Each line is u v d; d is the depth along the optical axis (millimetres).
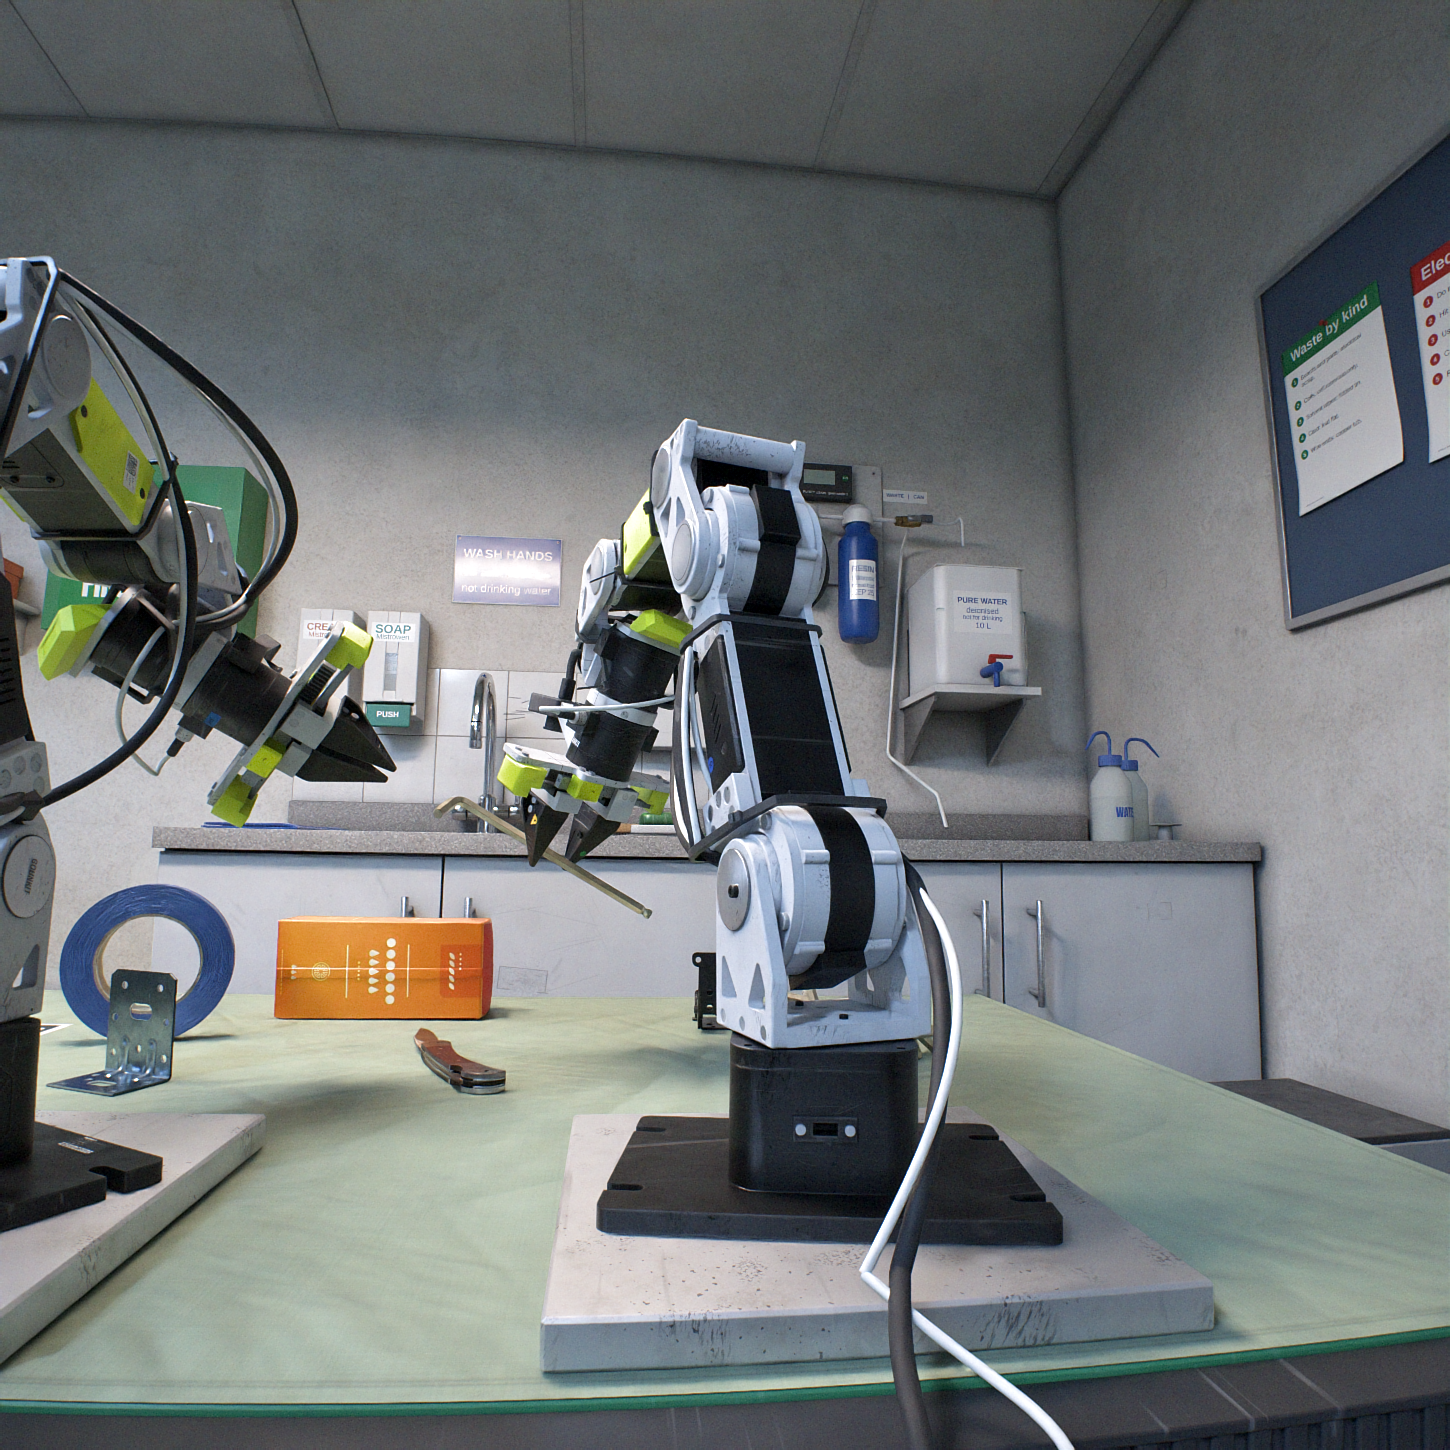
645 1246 332
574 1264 316
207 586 570
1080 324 2217
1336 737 1386
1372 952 1300
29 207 2028
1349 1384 269
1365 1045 1304
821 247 2250
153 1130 447
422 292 2112
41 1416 243
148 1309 303
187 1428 244
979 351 2263
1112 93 1995
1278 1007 1489
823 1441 249
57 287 381
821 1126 373
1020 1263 318
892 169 2262
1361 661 1340
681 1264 317
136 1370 266
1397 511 1262
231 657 585
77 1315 296
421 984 861
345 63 1941
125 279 2033
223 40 1867
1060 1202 376
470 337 2111
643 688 700
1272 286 1518
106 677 580
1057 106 2041
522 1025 846
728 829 422
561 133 2157
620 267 2179
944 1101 310
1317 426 1418
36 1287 281
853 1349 285
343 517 2021
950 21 1827
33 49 1859
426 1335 296
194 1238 363
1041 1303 293
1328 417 1394
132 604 555
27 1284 281
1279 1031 1484
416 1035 749
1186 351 1787
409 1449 241
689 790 458
